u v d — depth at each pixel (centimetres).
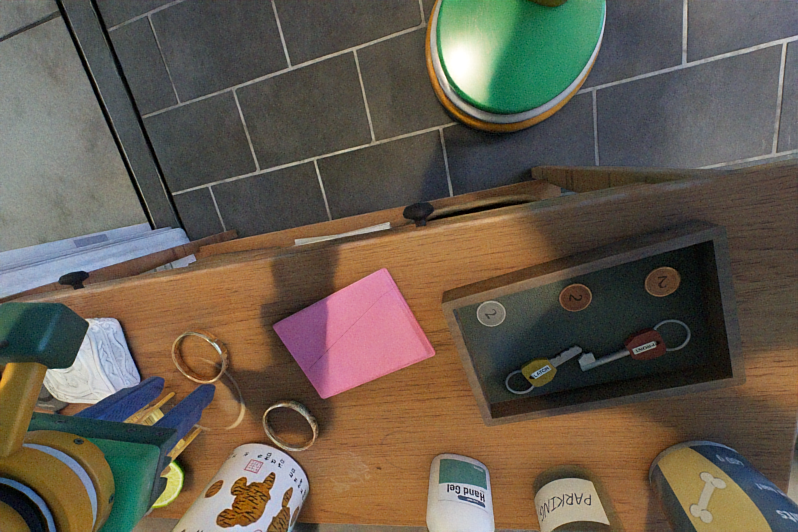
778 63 81.6
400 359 32.8
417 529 43.0
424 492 39.0
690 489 27.6
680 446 30.9
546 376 30.2
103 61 111.9
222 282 34.9
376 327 32.2
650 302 27.0
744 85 84.1
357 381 34.6
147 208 127.0
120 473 16.8
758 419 29.3
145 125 116.4
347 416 37.6
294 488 38.8
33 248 92.9
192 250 102.0
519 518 37.7
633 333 28.0
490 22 74.4
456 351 32.5
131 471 16.8
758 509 24.1
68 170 127.8
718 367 27.1
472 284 29.7
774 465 30.3
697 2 80.8
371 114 102.0
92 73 114.2
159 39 106.4
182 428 24.3
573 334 29.0
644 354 27.9
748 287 26.2
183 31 104.3
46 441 15.4
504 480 36.4
